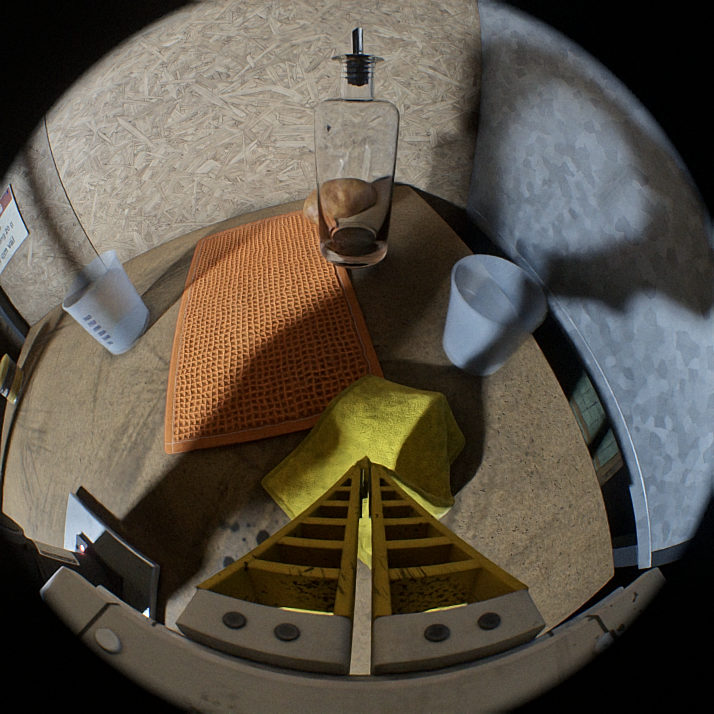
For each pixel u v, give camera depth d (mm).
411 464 165
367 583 138
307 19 134
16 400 223
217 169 315
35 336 312
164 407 214
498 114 254
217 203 362
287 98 251
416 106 287
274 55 183
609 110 77
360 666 98
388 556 59
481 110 281
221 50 149
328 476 176
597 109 93
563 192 225
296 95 250
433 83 250
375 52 201
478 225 444
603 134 112
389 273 283
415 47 190
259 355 234
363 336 238
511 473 169
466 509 160
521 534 142
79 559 93
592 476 152
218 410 208
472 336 235
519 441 181
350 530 68
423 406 178
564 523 138
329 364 225
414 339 236
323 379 218
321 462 181
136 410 213
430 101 279
